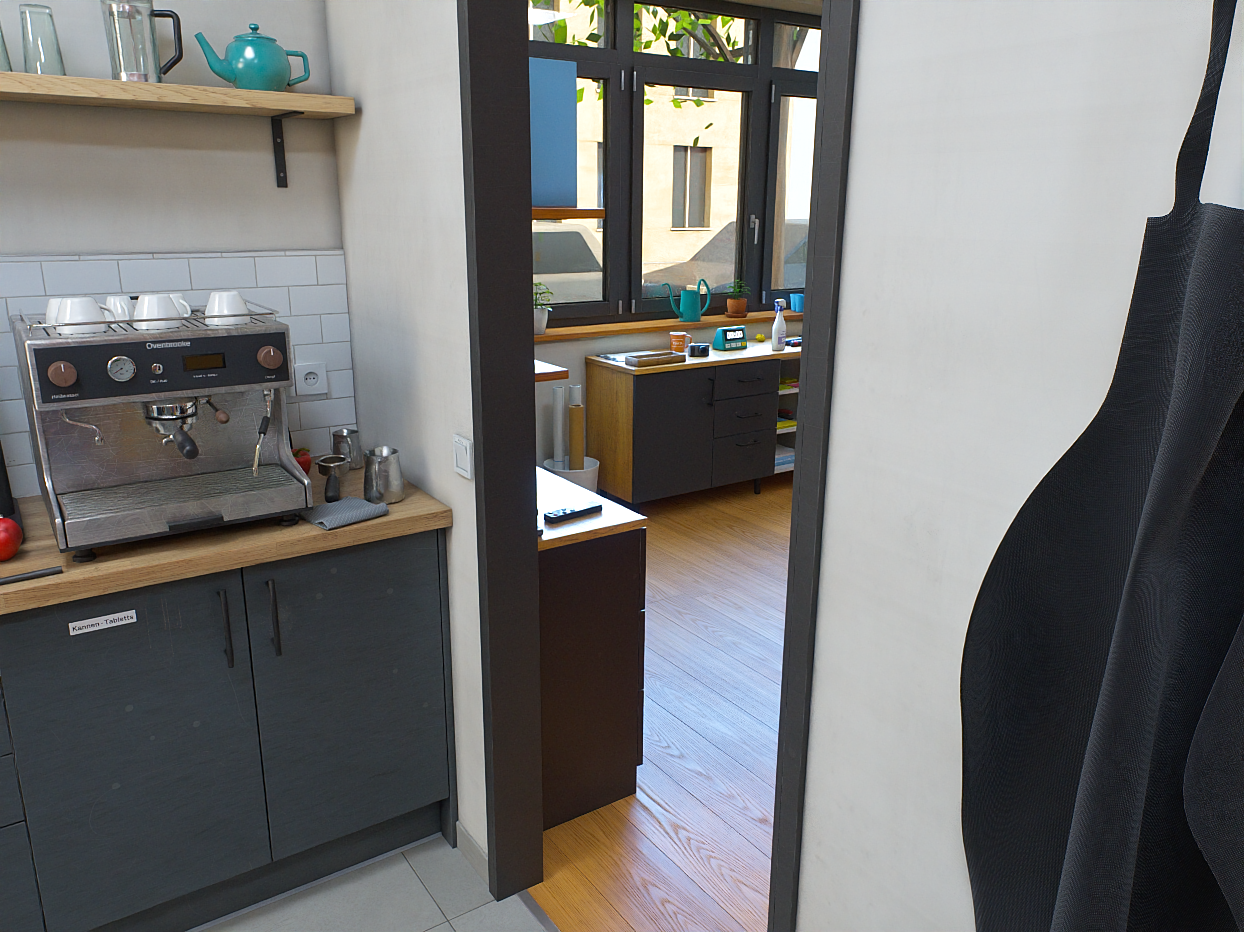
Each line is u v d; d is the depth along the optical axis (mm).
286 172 2341
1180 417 669
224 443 2051
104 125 2112
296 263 2399
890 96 986
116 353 1762
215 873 2044
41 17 2007
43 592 1695
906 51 962
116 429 1927
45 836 1831
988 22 885
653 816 2518
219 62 2084
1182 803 821
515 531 2002
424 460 2214
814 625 1194
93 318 1777
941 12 923
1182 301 725
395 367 2280
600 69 4735
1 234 2052
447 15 1783
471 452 1980
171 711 1911
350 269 2441
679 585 4019
